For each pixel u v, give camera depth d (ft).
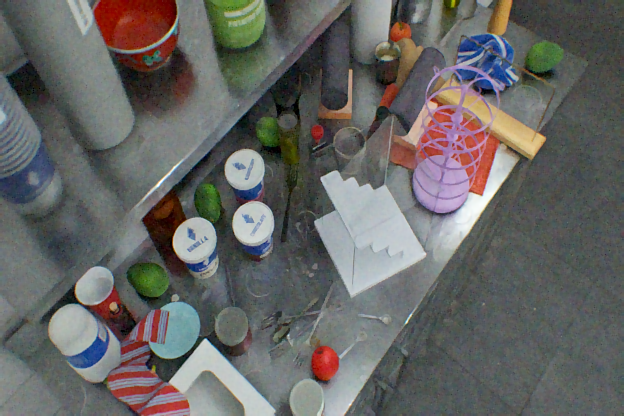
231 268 4.474
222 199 4.775
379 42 5.242
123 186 2.867
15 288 2.630
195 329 4.216
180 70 3.216
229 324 3.969
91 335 3.730
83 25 2.472
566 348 7.133
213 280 4.432
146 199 2.842
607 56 9.281
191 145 2.972
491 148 4.900
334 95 4.708
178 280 4.444
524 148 4.807
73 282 2.715
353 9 5.065
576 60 5.329
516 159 4.855
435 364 7.082
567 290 7.480
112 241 2.793
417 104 4.580
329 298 4.327
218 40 3.243
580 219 7.952
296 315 4.225
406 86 4.633
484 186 4.726
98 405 4.029
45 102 3.133
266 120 4.851
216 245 4.574
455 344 7.190
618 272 7.576
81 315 3.728
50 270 2.665
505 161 4.850
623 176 8.245
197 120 3.048
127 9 3.281
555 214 8.001
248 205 4.325
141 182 2.874
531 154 4.785
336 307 4.266
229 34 3.170
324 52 4.925
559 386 6.925
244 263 4.491
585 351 7.111
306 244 4.549
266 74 3.183
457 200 4.598
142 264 4.291
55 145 2.997
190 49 3.288
